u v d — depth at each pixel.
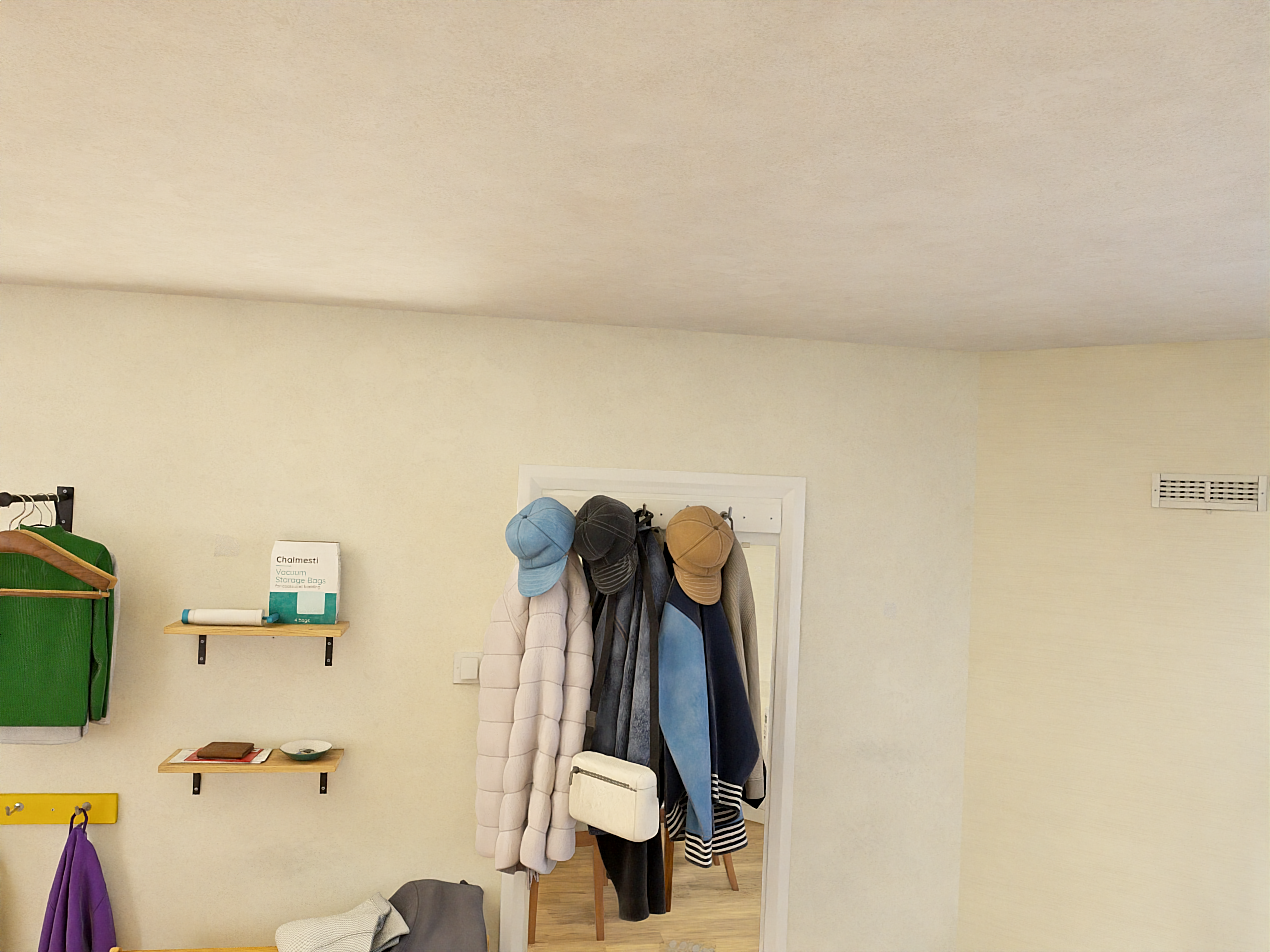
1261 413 2.319
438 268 1.953
